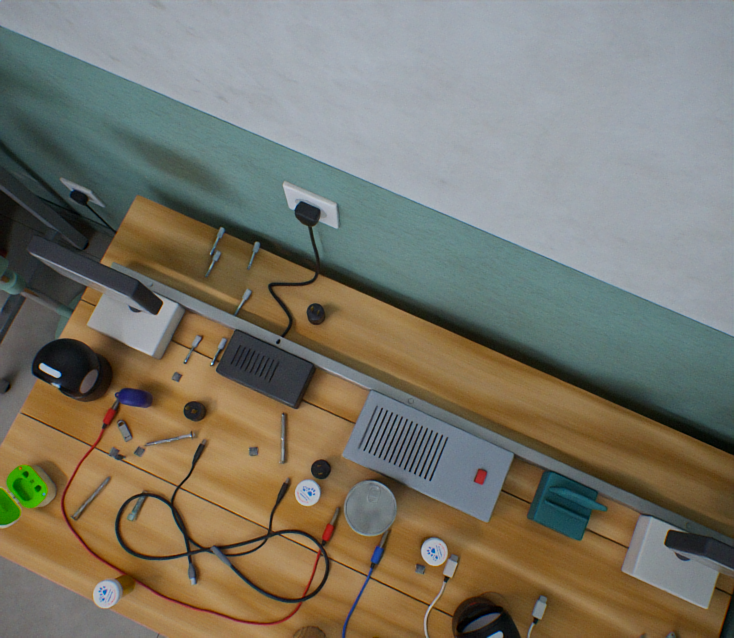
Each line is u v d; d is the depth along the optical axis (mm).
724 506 1129
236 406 1154
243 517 1123
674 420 1216
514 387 1166
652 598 1097
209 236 1217
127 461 1134
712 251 625
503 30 471
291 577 1098
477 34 486
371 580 1098
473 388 1165
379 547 1097
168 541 1108
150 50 735
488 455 1073
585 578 1103
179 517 1108
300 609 1088
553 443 1147
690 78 438
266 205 1066
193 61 716
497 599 1095
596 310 881
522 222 737
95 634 1728
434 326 1187
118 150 1132
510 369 1173
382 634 1082
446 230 846
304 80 653
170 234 1217
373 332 1184
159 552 1104
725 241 600
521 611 1091
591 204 639
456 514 1121
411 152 697
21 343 1881
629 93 475
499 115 568
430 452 1073
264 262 1208
